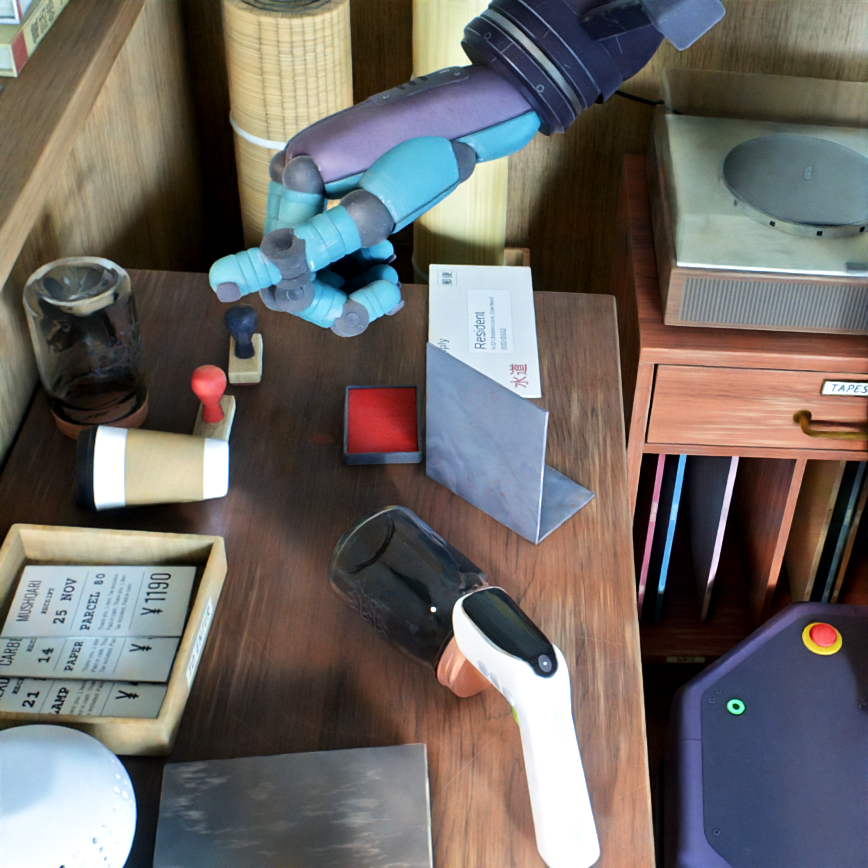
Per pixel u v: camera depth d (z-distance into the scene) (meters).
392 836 0.862
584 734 0.965
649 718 1.839
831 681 1.597
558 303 1.347
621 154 1.831
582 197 1.869
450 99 0.553
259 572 1.039
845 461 1.652
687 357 1.452
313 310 0.552
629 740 0.967
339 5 1.308
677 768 1.491
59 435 1.122
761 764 1.496
